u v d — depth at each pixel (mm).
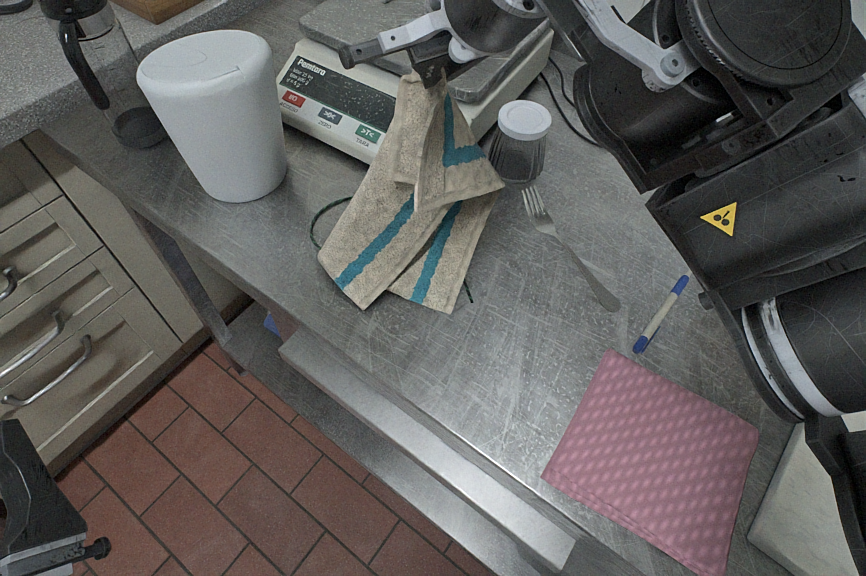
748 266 202
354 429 1168
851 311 199
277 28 887
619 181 678
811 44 176
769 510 431
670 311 564
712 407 489
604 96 227
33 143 804
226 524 1235
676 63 180
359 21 708
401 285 565
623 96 217
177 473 1302
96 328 1085
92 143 717
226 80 510
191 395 1420
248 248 612
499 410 499
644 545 433
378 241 533
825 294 209
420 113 426
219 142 560
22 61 792
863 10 612
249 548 1206
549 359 530
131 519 1242
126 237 1030
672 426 485
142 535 1222
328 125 687
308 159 700
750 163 189
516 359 530
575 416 494
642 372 507
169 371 1453
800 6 178
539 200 638
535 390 511
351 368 556
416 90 418
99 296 1053
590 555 493
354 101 687
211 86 506
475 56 310
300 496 1272
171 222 635
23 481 320
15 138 744
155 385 1434
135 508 1256
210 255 613
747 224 198
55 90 754
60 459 1287
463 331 549
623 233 627
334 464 1318
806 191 184
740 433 474
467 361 529
